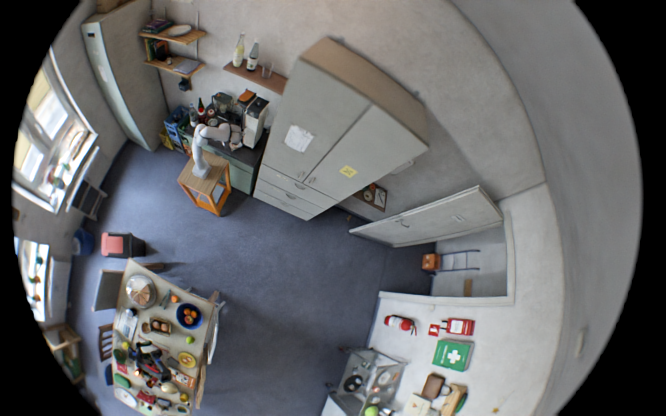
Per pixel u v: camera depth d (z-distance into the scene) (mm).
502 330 903
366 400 1217
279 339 1864
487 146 1114
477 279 2446
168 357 771
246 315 1811
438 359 1210
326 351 2041
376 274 2808
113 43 381
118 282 811
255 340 1735
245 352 1618
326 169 1315
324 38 808
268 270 2126
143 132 1414
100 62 416
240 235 2108
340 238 2726
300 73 702
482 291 2240
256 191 2064
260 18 764
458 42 614
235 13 720
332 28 788
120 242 1028
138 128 1295
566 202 441
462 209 1448
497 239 2401
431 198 1988
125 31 413
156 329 821
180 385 689
